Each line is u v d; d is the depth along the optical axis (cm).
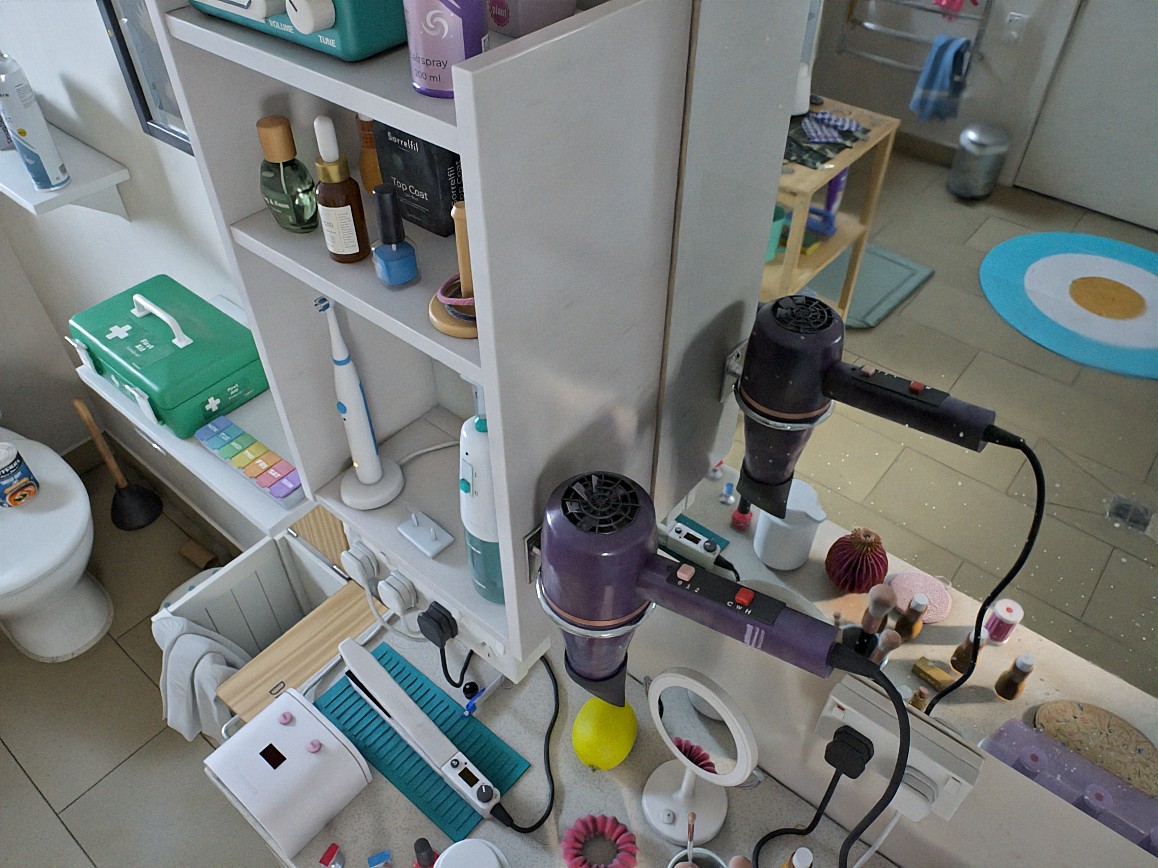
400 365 96.6
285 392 84.8
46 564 171.2
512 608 75.6
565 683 112.1
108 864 170.7
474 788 98.4
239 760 96.9
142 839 174.3
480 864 83.9
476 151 45.6
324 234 66.3
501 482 64.1
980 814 81.3
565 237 55.3
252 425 112.6
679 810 98.3
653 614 100.9
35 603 177.2
